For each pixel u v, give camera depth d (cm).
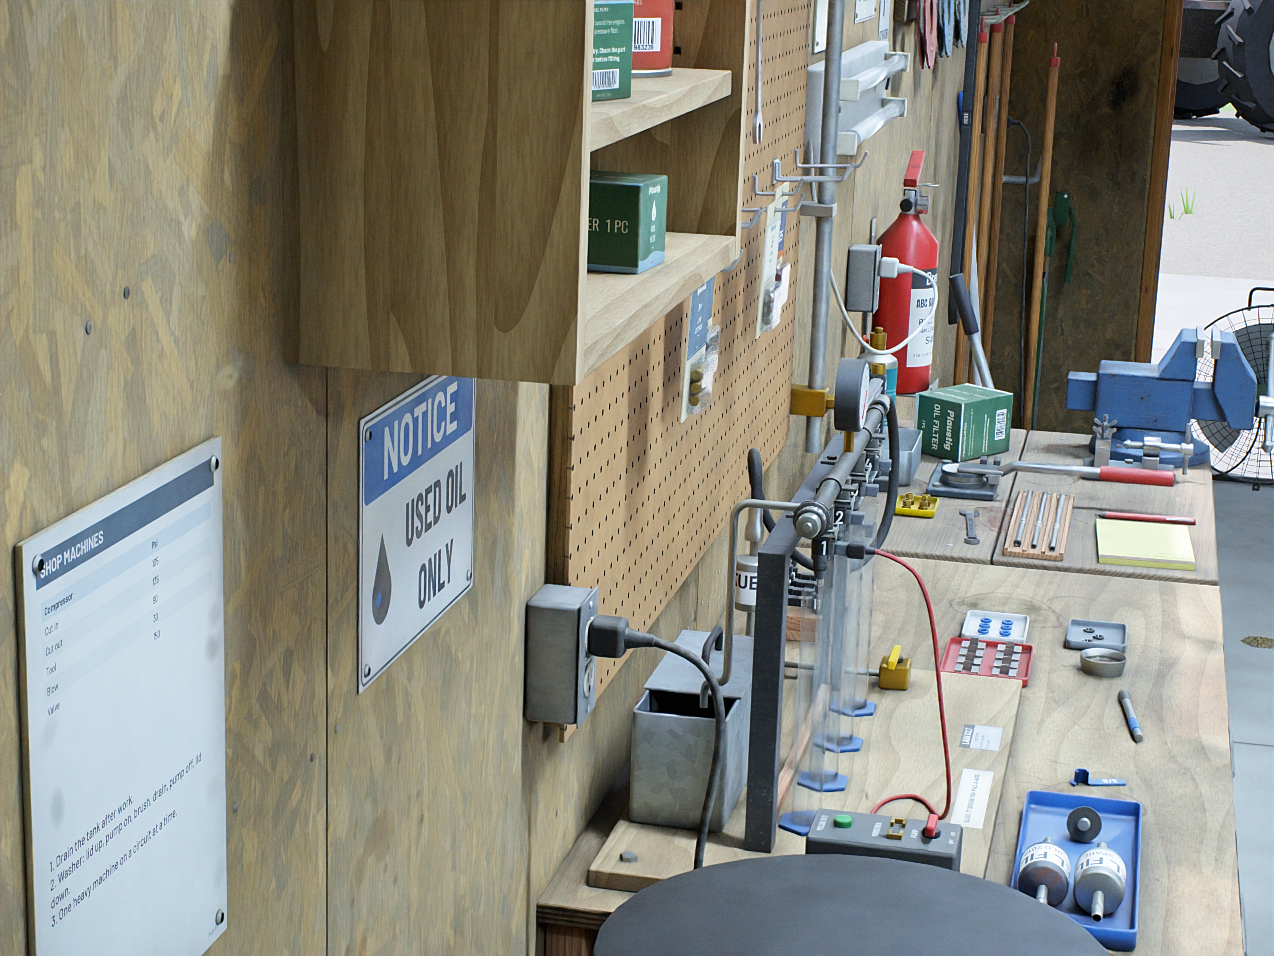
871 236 398.3
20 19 96.6
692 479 243.2
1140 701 256.1
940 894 166.6
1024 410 604.1
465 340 127.0
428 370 127.9
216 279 119.4
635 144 171.5
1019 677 262.1
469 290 126.3
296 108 126.1
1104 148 718.5
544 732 197.8
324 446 137.5
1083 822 215.0
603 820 218.3
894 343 398.3
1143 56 709.5
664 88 150.8
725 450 261.6
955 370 539.1
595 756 218.5
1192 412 367.2
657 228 155.4
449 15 123.0
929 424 365.9
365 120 125.4
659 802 212.1
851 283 371.8
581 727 211.6
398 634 154.3
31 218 99.0
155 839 116.7
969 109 496.9
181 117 113.3
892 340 398.3
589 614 189.2
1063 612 287.6
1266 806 467.1
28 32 97.3
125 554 110.3
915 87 451.8
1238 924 200.4
